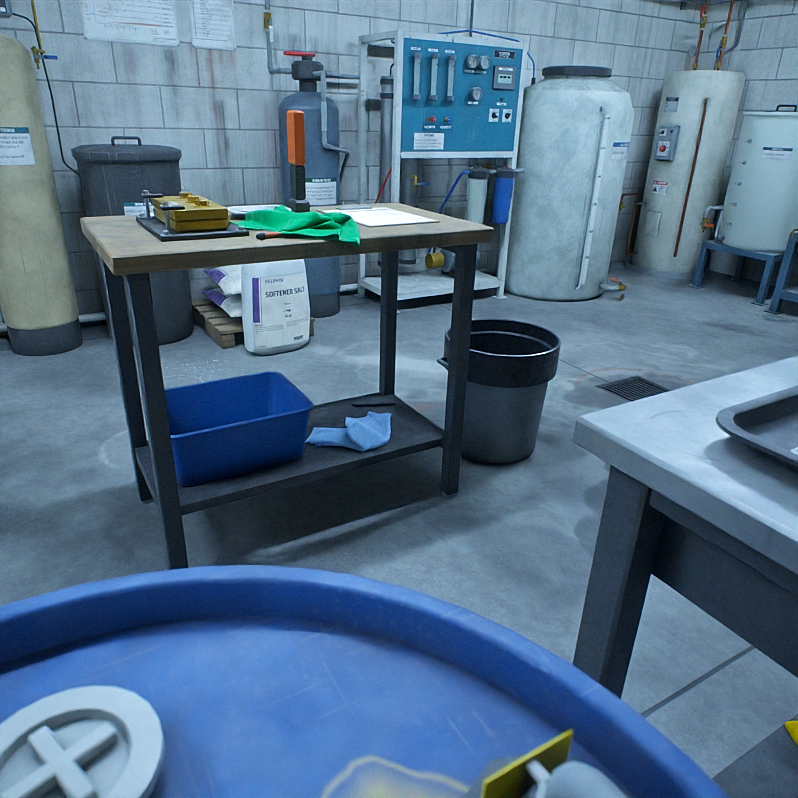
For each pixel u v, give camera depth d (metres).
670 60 4.966
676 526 0.618
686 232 4.889
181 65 3.281
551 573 1.736
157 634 0.348
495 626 0.331
